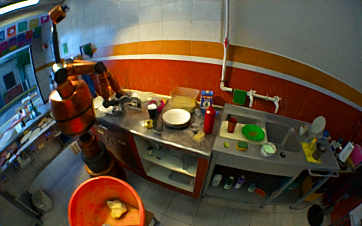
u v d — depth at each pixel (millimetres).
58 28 1752
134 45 1379
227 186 1237
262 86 1107
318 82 807
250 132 1013
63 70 549
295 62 855
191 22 1055
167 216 1168
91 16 1340
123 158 1532
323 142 801
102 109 1282
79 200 629
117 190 863
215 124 1140
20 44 1420
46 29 2015
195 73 1306
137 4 1094
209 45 1116
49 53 2441
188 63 1279
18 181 449
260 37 905
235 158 863
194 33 1103
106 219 735
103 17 1297
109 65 1671
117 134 1269
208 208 1253
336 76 663
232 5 847
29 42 1841
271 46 901
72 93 686
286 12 671
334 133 880
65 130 733
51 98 616
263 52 955
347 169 530
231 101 1308
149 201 1316
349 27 325
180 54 1259
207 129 1013
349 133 736
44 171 1246
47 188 1025
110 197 885
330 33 518
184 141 969
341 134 820
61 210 860
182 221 1118
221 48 1090
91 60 1772
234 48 1045
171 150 1446
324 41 599
